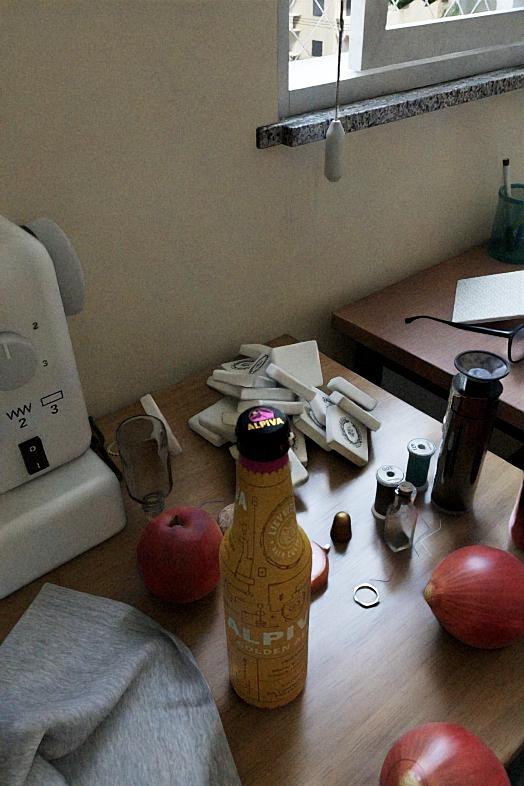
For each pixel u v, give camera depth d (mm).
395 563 524
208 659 458
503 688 437
